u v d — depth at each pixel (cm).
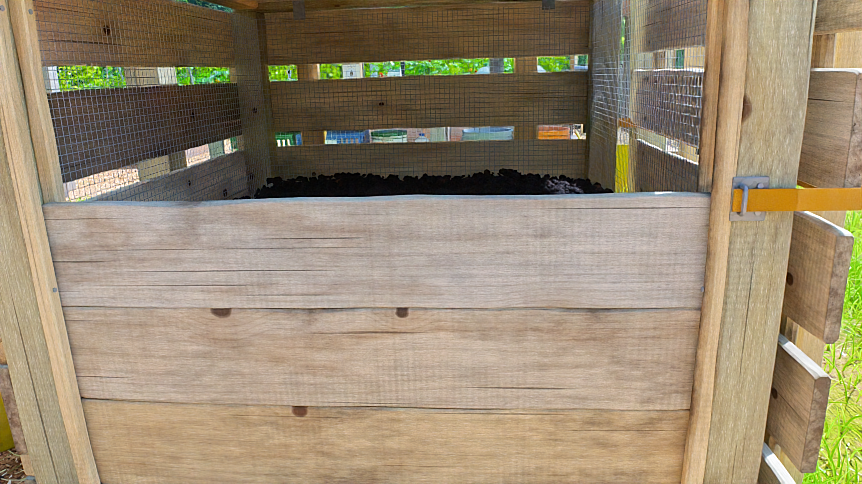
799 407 75.3
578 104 154.4
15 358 79.5
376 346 77.4
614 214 70.5
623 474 79.5
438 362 77.3
